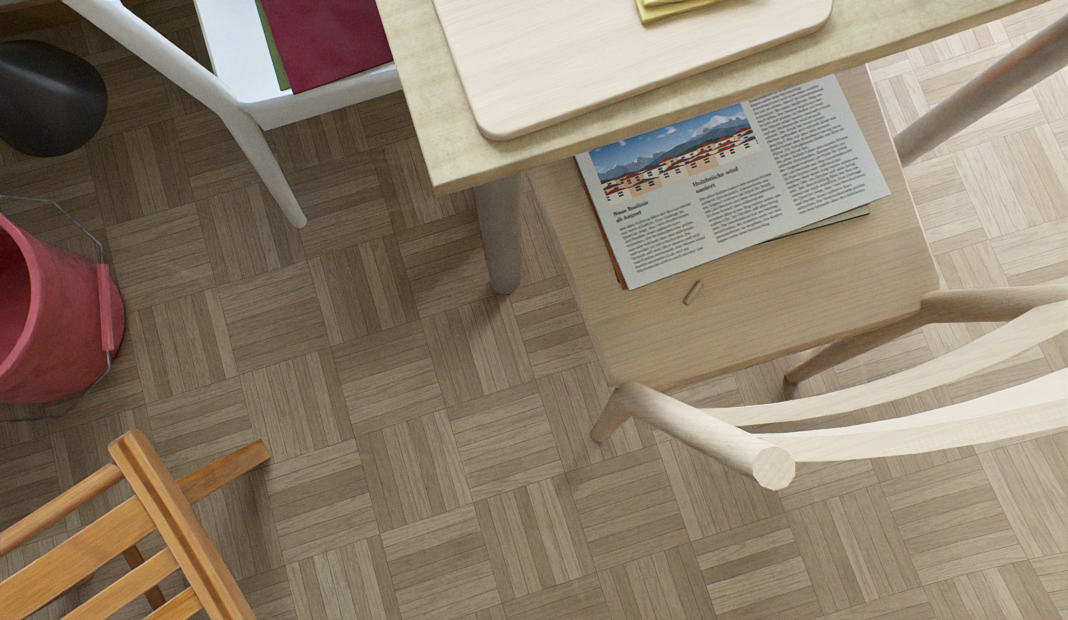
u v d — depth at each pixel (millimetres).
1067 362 1215
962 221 1255
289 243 1272
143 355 1245
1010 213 1256
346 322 1247
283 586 1180
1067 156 1270
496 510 1192
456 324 1243
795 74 511
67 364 1128
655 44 503
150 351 1246
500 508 1192
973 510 1180
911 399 1209
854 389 592
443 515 1192
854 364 1220
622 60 501
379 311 1249
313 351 1240
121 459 823
